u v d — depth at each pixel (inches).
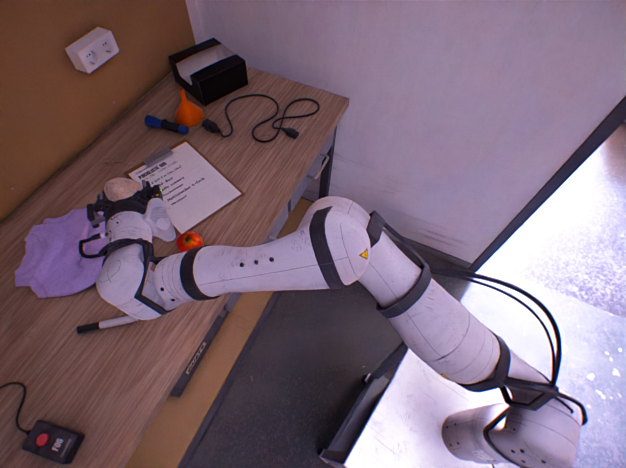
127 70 46.26
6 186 37.34
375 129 58.25
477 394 31.06
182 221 39.23
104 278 18.77
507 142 49.97
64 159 42.66
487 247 68.71
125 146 45.18
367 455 28.24
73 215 38.87
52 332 32.29
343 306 71.15
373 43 47.08
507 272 76.89
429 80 47.80
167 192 41.29
